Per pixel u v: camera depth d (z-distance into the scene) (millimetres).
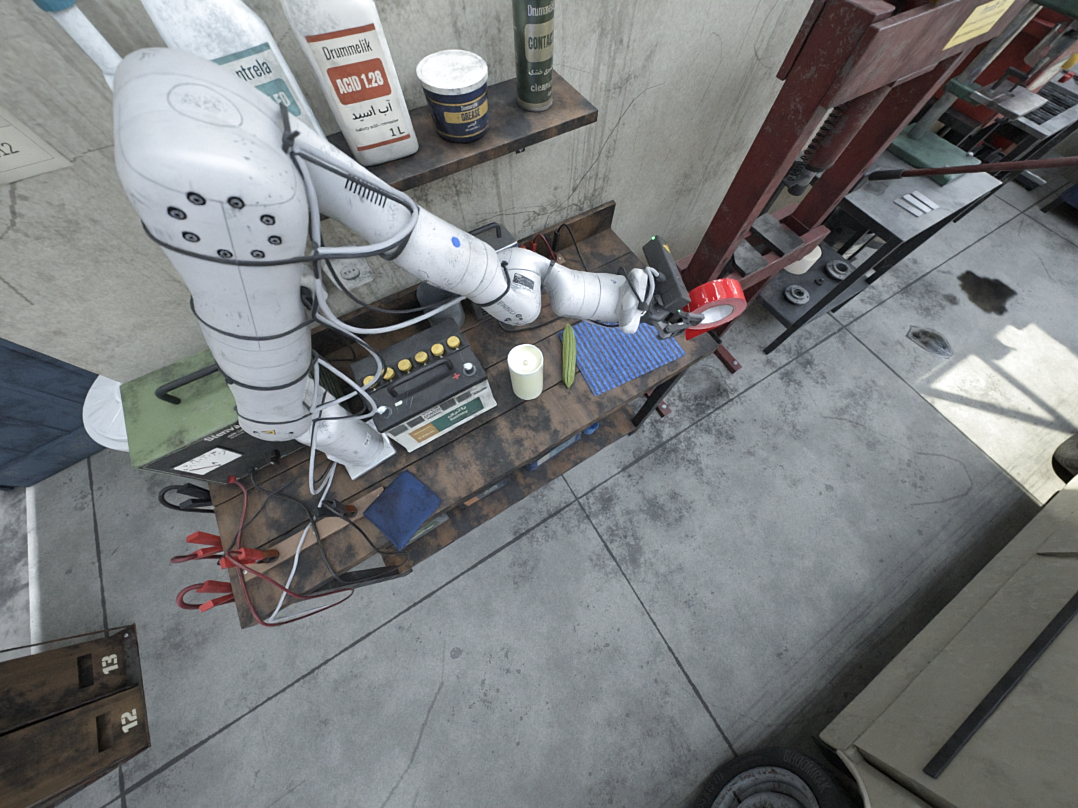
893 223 1243
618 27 697
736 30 845
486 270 401
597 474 1665
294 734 1270
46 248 522
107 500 1576
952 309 2100
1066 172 2589
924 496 1655
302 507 776
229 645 1371
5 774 967
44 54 398
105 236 545
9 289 536
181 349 749
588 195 1021
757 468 1692
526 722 1296
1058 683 865
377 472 810
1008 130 1564
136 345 695
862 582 1504
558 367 929
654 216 1282
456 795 1214
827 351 1965
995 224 2397
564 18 636
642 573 1500
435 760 1249
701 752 1272
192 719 1281
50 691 1139
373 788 1217
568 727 1292
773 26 893
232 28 381
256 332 322
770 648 1402
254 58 405
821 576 1510
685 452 1716
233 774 1225
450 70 528
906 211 1268
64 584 1443
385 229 327
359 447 731
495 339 960
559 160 872
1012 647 1008
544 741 1275
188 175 192
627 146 952
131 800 1195
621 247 1105
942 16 601
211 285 261
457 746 1265
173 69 201
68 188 487
